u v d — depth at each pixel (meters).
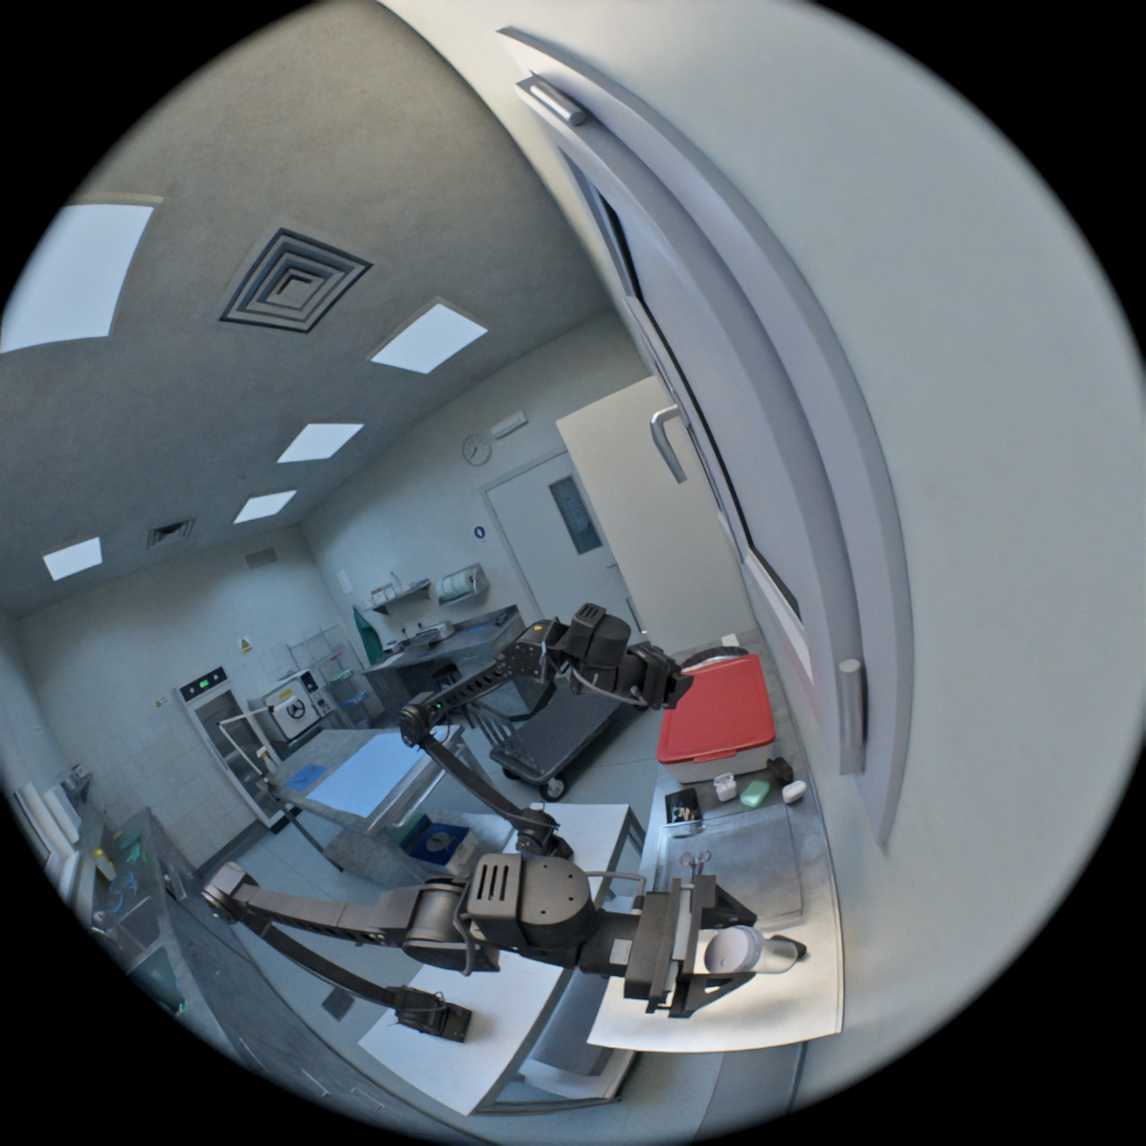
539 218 1.252
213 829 1.746
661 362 0.541
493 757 2.245
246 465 2.083
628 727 2.458
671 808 0.640
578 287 2.038
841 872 0.267
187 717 2.046
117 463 0.944
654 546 1.440
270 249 0.714
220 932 0.581
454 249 1.272
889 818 0.129
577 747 2.032
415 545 3.669
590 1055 0.303
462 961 0.142
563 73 0.082
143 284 0.395
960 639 0.072
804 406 0.135
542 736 2.288
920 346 0.055
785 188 0.062
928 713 0.097
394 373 2.169
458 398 3.106
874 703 0.145
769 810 0.510
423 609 3.862
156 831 1.030
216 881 0.181
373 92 0.315
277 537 3.862
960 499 0.062
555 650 0.465
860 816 0.205
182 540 2.284
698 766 0.684
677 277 0.152
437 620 3.838
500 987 0.366
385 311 1.495
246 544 3.417
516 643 0.488
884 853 0.134
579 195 0.263
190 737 2.040
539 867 0.182
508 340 2.454
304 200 0.608
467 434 3.171
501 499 3.235
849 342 0.089
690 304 0.161
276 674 3.280
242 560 3.316
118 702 1.426
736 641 1.183
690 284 0.145
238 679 2.821
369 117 0.409
